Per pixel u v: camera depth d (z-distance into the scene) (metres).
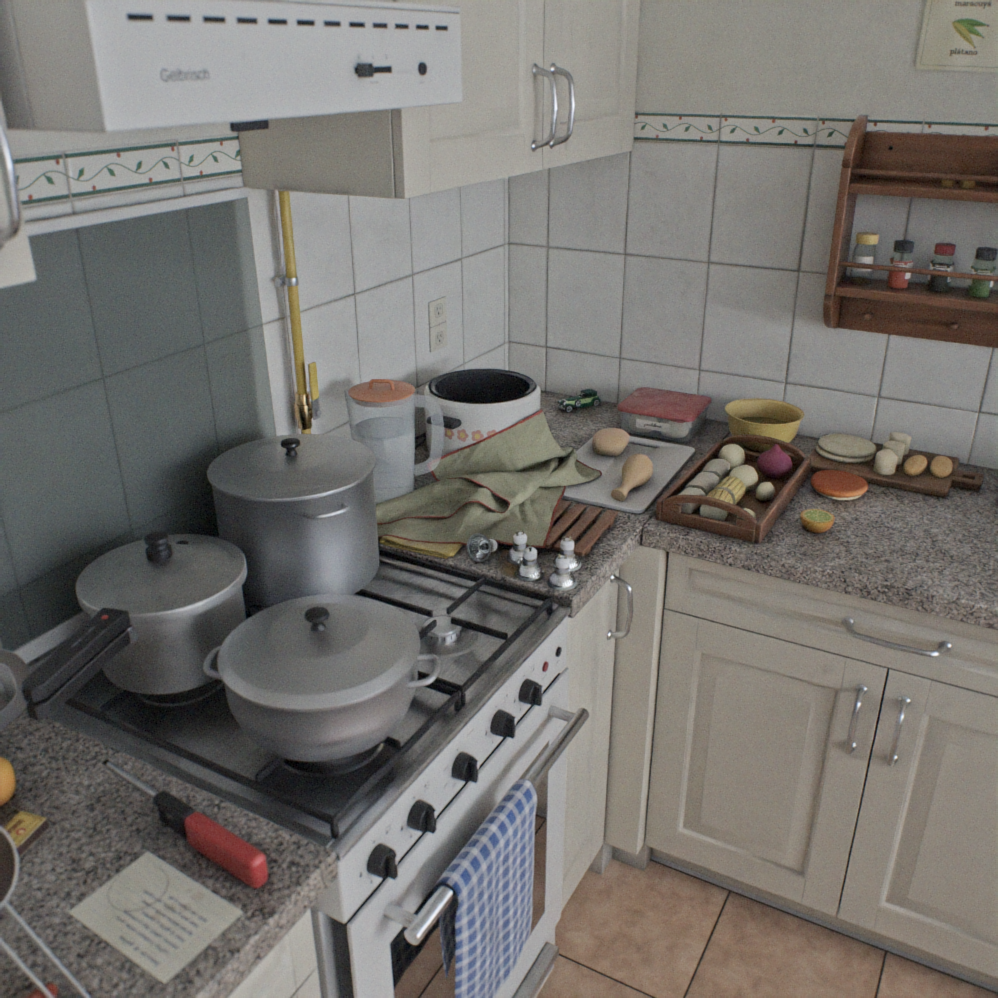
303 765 1.195
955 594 1.531
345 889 1.087
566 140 1.760
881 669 1.669
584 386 2.416
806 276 2.048
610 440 2.021
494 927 1.315
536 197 2.288
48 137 1.238
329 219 1.759
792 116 1.942
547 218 2.296
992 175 1.790
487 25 1.511
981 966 1.792
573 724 1.486
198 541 1.357
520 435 1.914
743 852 1.980
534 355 2.454
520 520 1.743
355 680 1.103
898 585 1.560
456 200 2.122
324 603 1.231
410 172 1.409
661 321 2.249
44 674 1.066
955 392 1.985
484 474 1.843
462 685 1.298
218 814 1.093
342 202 1.781
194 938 0.936
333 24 1.042
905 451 2.013
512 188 2.311
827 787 1.814
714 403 2.260
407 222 1.976
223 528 1.450
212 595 1.233
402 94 1.176
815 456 2.015
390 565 1.670
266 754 1.217
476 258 2.250
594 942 1.990
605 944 1.985
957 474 1.926
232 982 0.919
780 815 1.894
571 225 2.271
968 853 1.719
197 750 1.225
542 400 2.403
